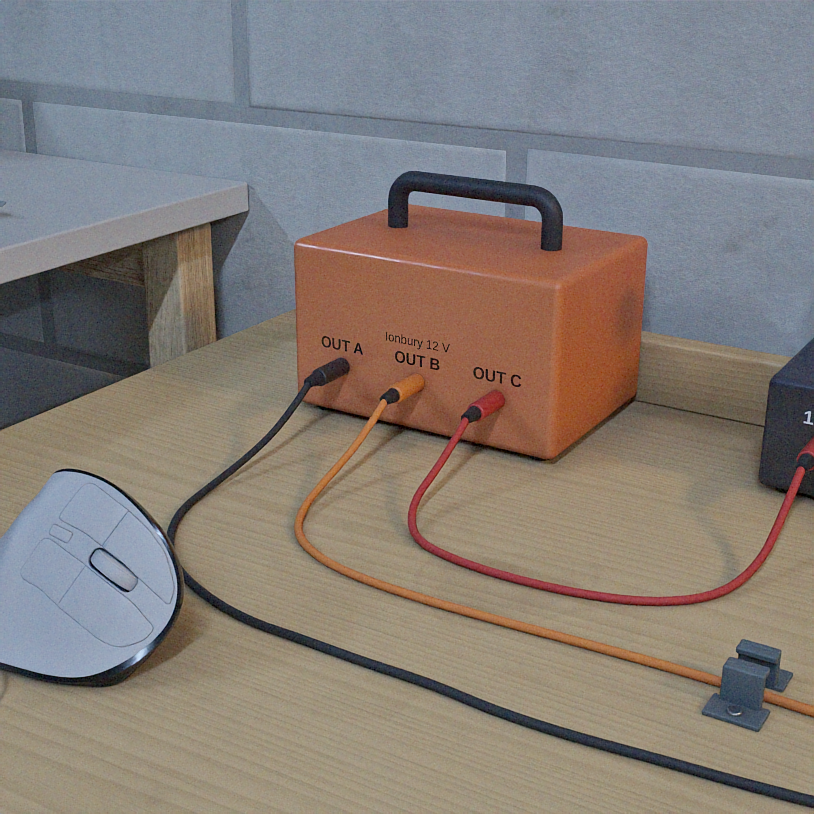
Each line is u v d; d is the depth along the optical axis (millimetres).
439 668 508
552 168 821
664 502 651
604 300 702
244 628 536
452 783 441
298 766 450
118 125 1006
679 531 621
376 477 678
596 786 440
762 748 460
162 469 687
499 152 838
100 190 922
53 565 504
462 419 664
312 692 492
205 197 915
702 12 741
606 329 713
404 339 711
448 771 448
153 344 976
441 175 734
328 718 477
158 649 520
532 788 439
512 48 810
